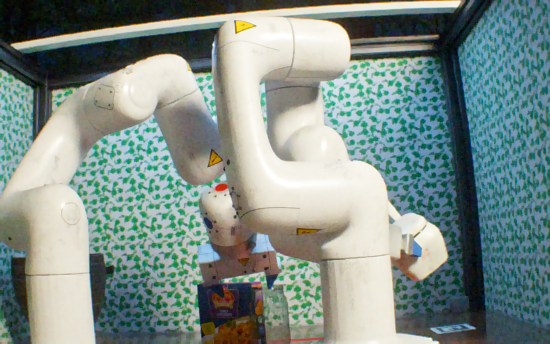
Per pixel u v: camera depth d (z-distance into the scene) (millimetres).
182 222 1385
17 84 1312
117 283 1370
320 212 603
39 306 612
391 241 787
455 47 1370
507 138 1092
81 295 635
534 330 932
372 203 620
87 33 1231
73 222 639
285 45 677
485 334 971
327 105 1412
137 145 1414
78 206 651
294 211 593
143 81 756
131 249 1380
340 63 710
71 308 621
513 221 1089
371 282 605
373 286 606
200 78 1432
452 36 1289
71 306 621
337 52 702
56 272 619
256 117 617
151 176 1403
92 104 760
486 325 1065
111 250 1381
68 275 626
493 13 1088
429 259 851
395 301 1343
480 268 1307
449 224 1363
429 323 1191
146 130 1419
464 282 1338
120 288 1368
